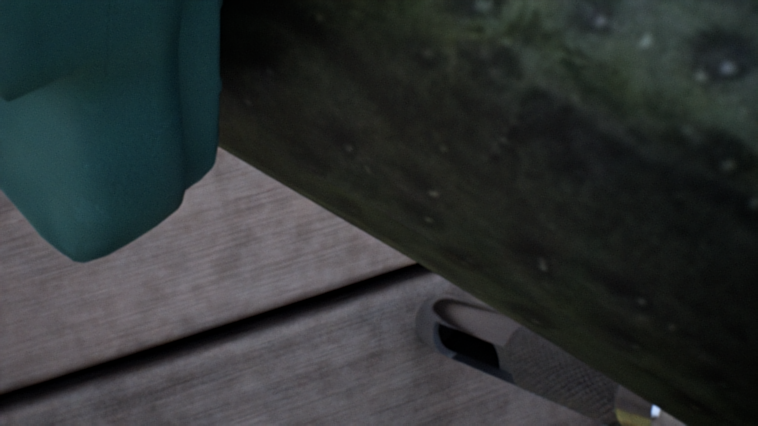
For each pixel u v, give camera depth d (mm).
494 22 83
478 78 85
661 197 83
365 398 280
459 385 288
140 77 71
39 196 82
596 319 92
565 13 81
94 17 63
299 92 92
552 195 86
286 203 271
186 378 266
